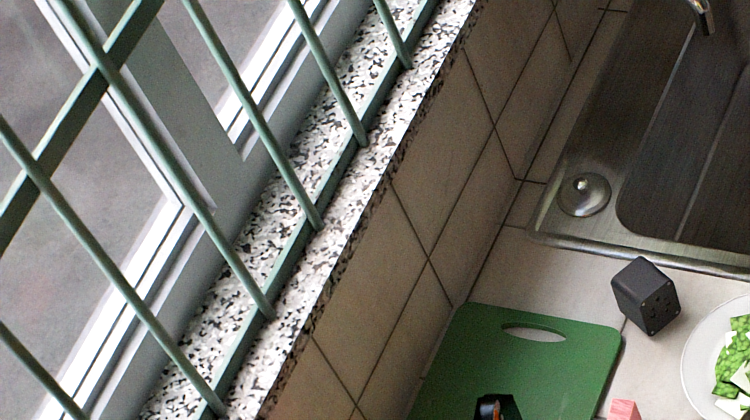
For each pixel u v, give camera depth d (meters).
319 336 1.564
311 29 1.457
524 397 1.727
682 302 1.758
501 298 1.820
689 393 1.669
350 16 1.684
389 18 1.585
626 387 1.716
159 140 1.283
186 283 1.516
